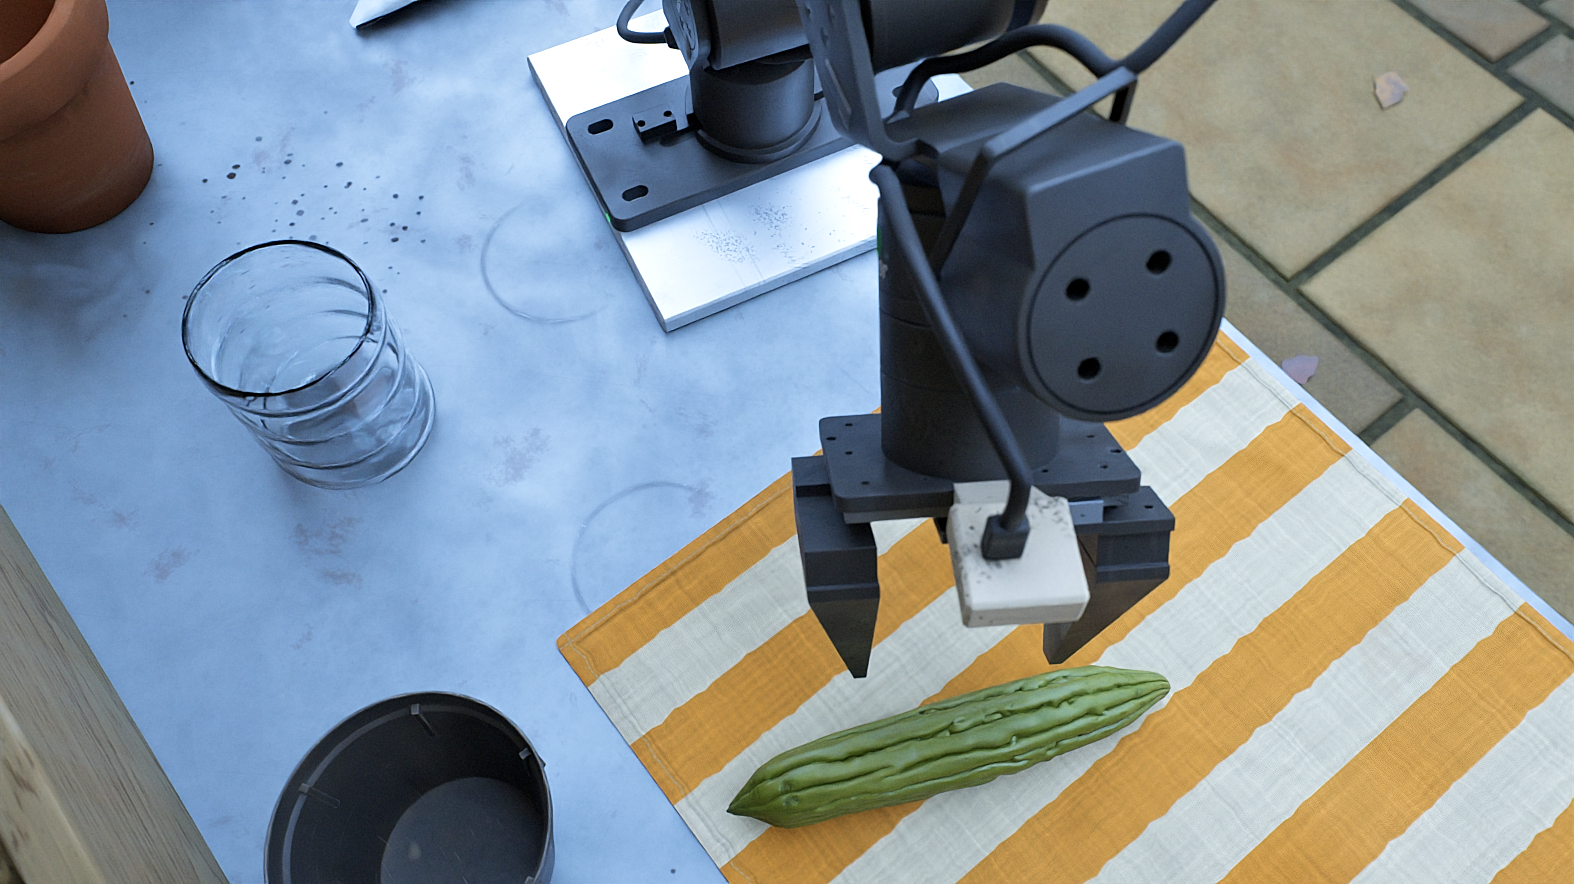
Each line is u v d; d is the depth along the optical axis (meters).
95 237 0.671
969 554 0.380
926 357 0.410
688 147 0.670
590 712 0.565
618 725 0.560
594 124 0.678
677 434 0.623
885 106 0.682
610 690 0.567
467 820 0.543
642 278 0.648
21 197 0.632
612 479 0.613
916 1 0.360
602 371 0.638
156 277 0.661
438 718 0.494
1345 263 1.673
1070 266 0.322
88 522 0.604
